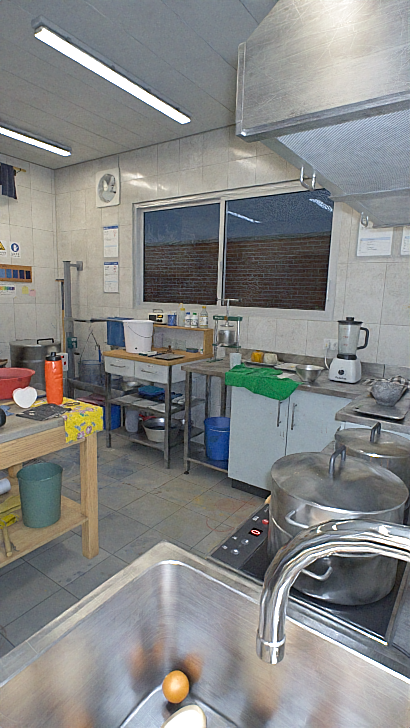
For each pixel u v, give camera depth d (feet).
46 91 8.691
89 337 14.345
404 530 0.879
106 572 6.387
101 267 13.525
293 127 2.036
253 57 2.046
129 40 6.842
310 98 1.910
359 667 1.901
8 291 13.476
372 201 3.560
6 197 13.038
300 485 2.574
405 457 3.462
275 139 2.231
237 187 10.230
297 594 2.544
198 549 7.035
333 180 2.966
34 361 12.647
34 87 8.535
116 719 2.315
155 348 11.960
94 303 13.961
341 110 1.874
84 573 6.355
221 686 2.399
